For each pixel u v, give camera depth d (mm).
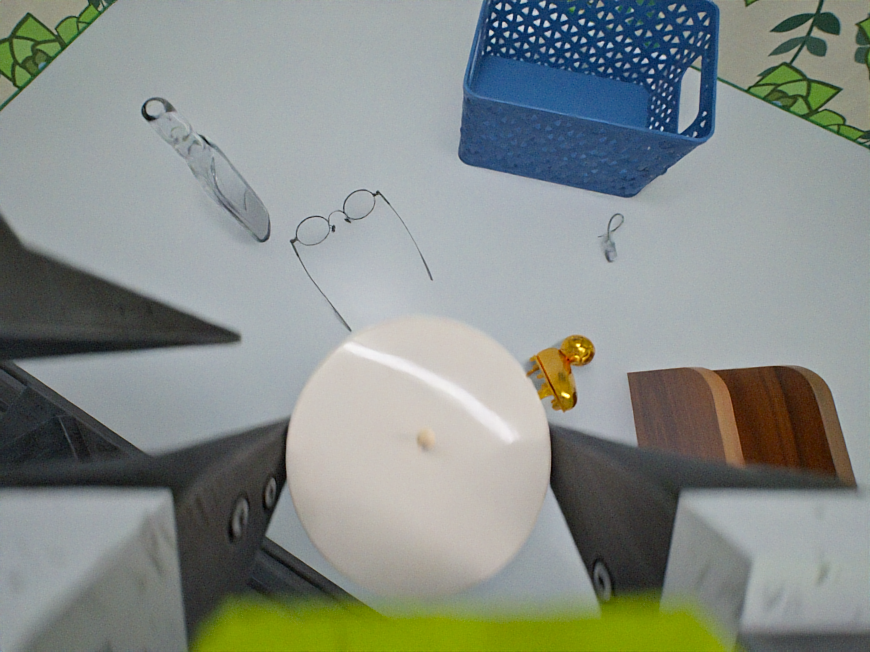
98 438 340
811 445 296
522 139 400
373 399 92
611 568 66
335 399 92
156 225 441
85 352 76
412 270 434
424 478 87
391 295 426
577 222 452
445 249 441
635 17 421
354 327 416
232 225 443
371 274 431
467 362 98
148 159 462
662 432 352
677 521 51
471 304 425
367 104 487
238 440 76
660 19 417
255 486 73
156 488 52
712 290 435
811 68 446
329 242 440
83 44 502
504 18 453
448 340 99
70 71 491
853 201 466
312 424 90
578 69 494
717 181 470
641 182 426
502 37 476
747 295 434
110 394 394
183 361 404
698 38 412
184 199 450
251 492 71
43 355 72
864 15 387
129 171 457
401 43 512
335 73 498
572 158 412
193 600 52
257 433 83
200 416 391
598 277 436
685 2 396
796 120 494
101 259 430
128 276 425
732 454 280
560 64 493
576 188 463
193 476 55
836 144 486
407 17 523
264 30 513
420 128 480
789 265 444
